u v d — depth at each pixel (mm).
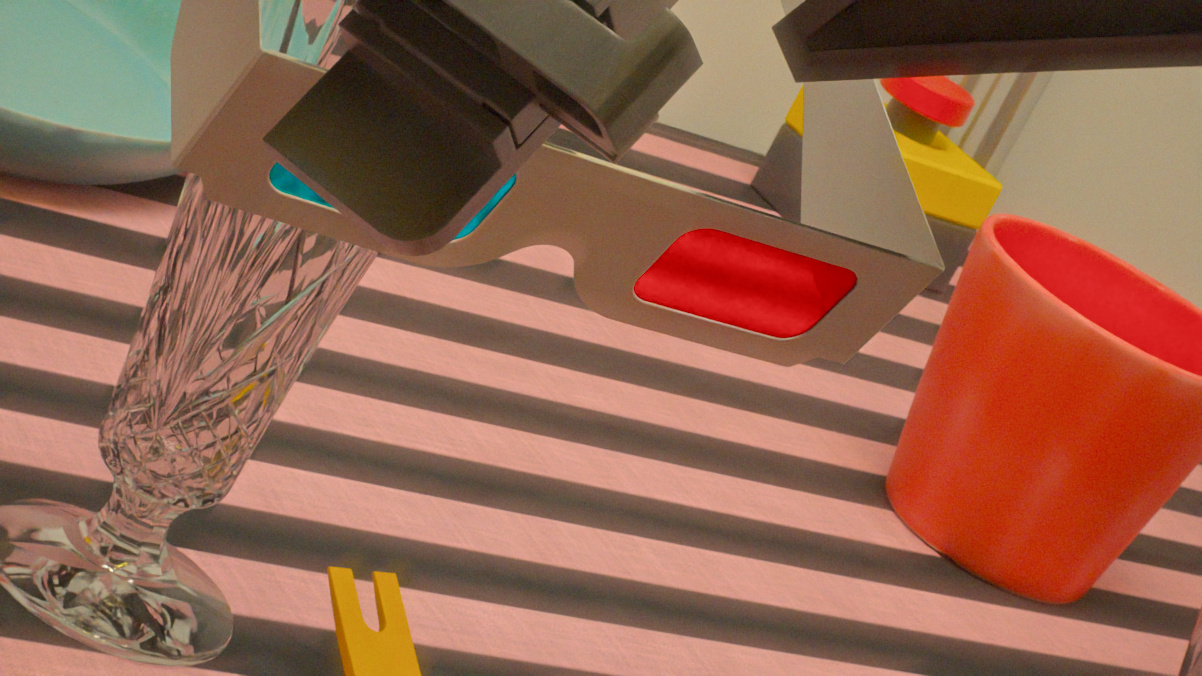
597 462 878
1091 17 458
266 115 469
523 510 818
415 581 744
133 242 860
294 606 699
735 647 801
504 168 396
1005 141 1328
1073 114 1306
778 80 1289
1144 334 994
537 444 868
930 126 1216
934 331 1182
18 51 941
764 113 1295
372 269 936
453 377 885
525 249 1028
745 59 1274
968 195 1215
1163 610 1003
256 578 703
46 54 952
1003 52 458
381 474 794
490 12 381
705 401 973
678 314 526
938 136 1249
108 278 826
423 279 950
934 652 867
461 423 854
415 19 396
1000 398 920
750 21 1265
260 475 757
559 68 377
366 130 400
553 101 385
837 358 545
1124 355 897
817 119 565
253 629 679
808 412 1014
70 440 722
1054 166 1309
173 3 1010
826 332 538
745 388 1005
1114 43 444
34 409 728
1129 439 911
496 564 777
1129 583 1012
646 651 772
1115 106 1286
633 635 777
